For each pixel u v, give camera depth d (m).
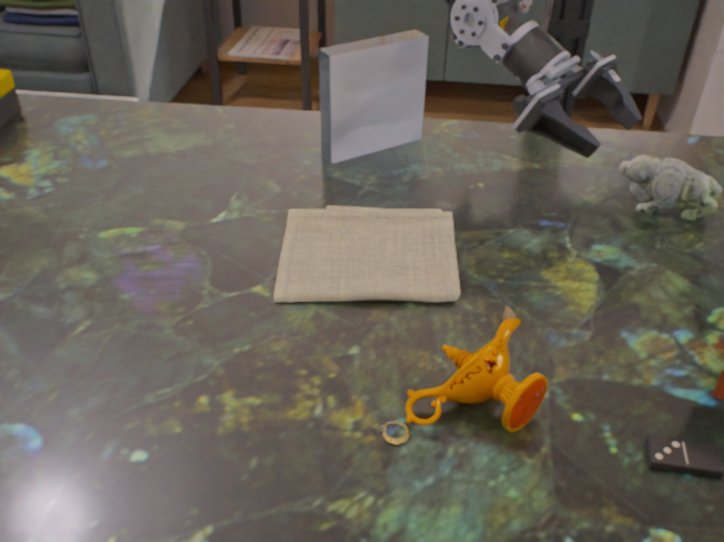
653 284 0.656
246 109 0.947
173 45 2.434
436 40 2.461
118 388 0.544
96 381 0.549
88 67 2.194
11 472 0.481
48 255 0.680
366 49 0.774
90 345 0.581
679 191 0.729
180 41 2.494
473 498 0.470
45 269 0.662
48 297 0.630
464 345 0.587
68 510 0.458
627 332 0.603
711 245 0.708
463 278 0.660
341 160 0.836
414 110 0.855
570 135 0.724
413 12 2.414
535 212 0.752
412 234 0.708
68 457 0.492
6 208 0.745
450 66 2.509
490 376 0.512
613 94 0.797
